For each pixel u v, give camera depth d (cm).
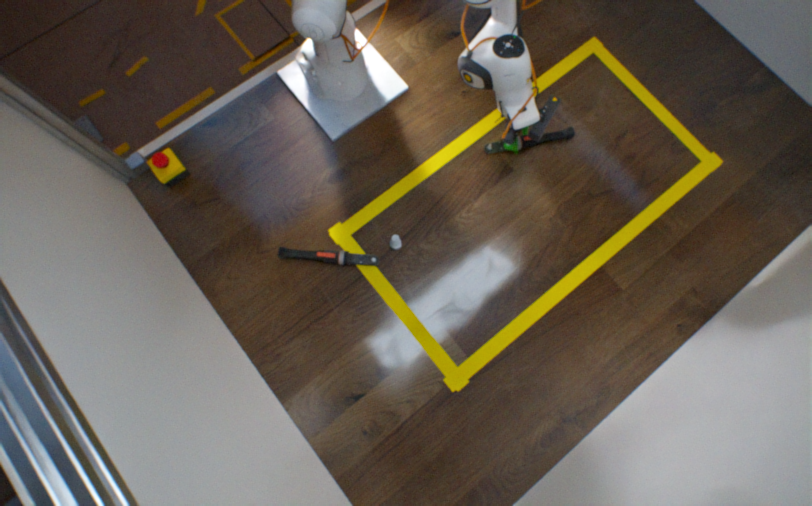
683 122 131.1
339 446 107.3
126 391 55.2
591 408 111.2
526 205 123.5
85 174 97.0
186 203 120.6
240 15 217.6
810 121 132.5
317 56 115.2
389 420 109.1
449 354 113.3
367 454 107.1
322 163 124.5
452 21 137.0
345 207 121.7
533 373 112.8
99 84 206.4
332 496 96.5
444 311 115.8
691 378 97.3
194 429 63.6
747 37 136.0
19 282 51.1
